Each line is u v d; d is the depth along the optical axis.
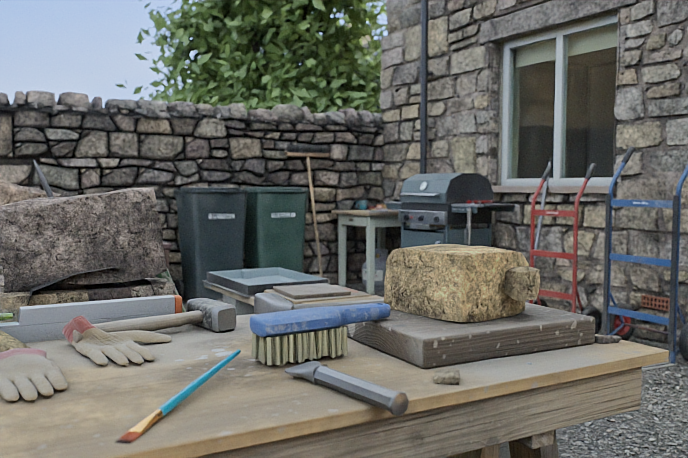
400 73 6.714
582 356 1.016
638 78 4.414
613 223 4.607
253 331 0.962
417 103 6.535
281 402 0.797
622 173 4.515
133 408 0.775
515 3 5.338
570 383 0.961
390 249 6.970
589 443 2.618
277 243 5.804
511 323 1.038
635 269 4.452
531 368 0.948
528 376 0.908
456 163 6.009
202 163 6.080
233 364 0.967
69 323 1.061
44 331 1.112
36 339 1.106
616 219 4.596
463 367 0.953
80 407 0.778
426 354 0.938
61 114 5.477
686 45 4.116
